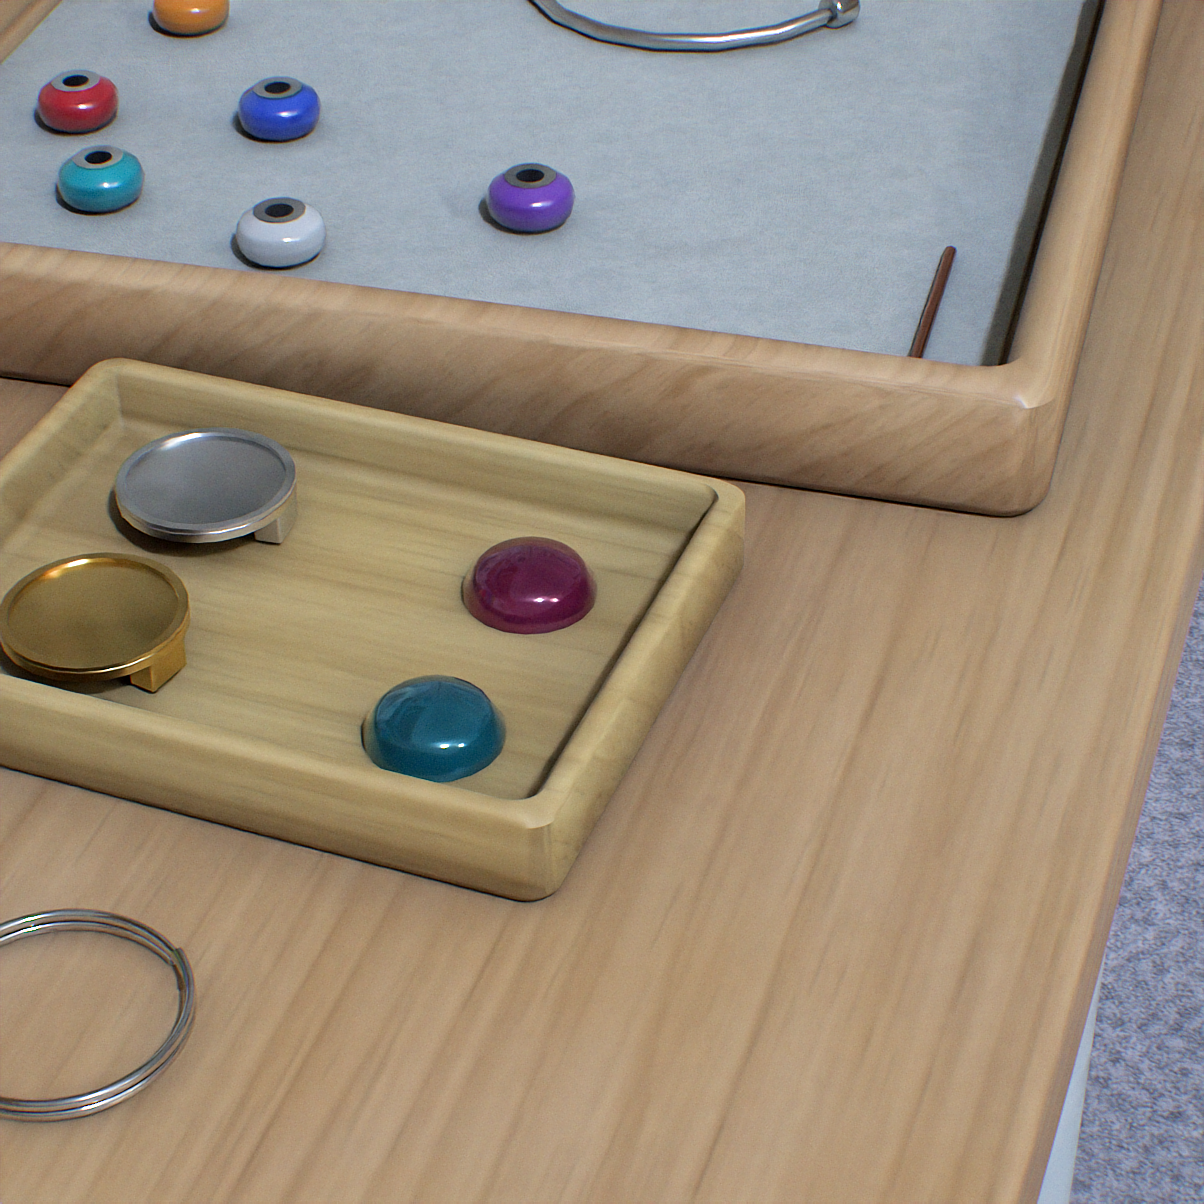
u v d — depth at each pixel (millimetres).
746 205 462
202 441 402
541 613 376
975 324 432
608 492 392
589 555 391
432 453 400
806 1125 313
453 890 344
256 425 408
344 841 346
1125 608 387
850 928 338
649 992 330
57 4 529
